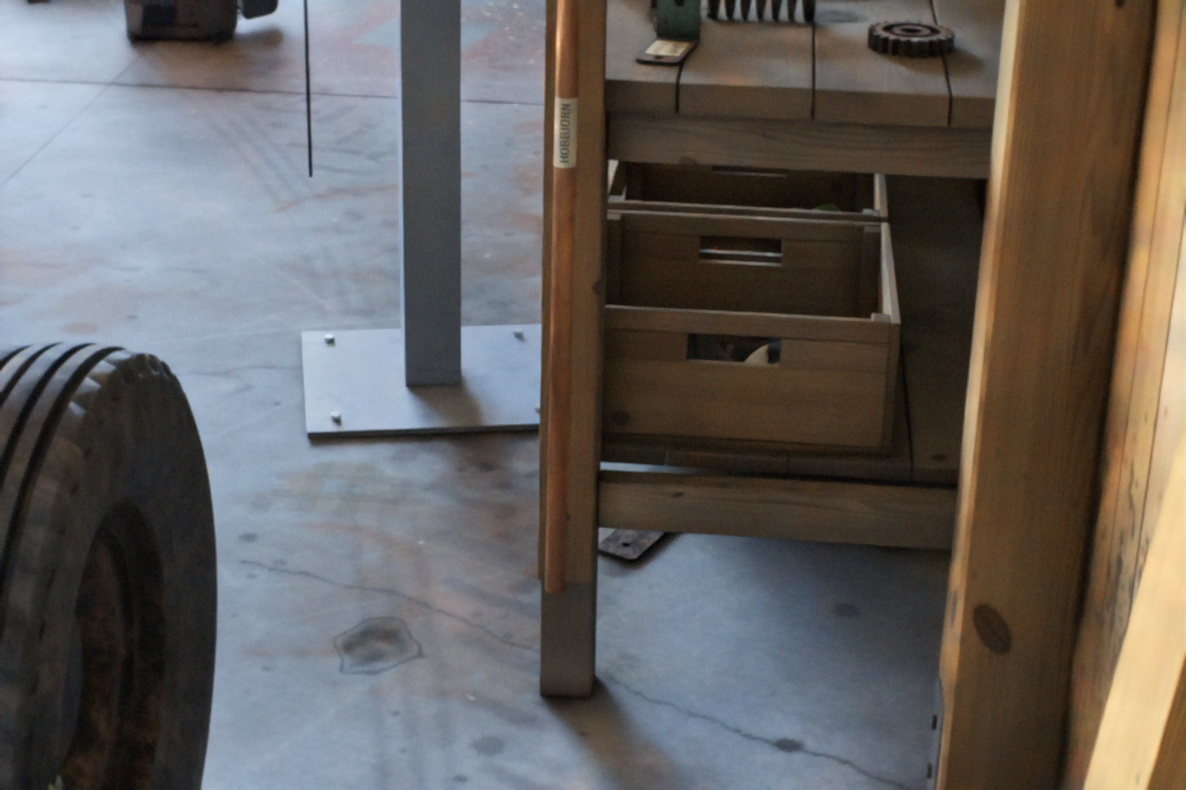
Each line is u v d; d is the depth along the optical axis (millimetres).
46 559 1972
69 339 4077
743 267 3198
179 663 2493
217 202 4804
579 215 2645
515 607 3194
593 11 2544
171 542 2432
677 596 3235
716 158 2664
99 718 2394
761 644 3113
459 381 3891
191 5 5881
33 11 6293
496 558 3330
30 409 2083
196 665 2524
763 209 3206
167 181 4928
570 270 2569
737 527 2861
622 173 3492
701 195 3601
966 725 2627
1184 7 2118
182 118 5371
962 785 2661
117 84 5633
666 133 2657
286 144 5198
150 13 5990
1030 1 2275
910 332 3291
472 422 3750
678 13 2752
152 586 2450
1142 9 2268
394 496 3514
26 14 6260
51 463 2020
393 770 2801
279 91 5605
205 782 2767
